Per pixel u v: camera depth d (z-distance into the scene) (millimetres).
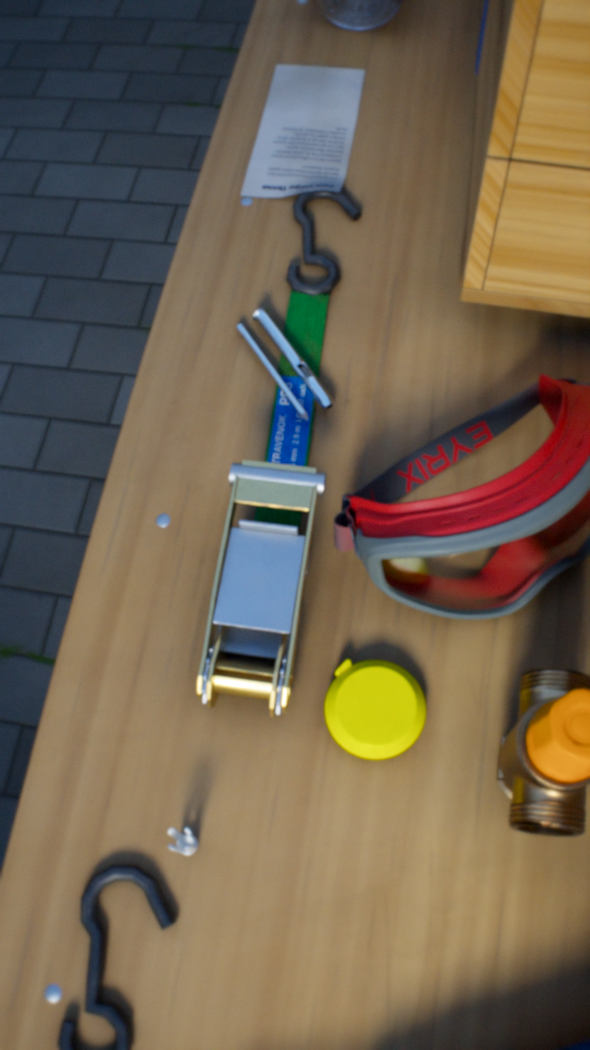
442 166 611
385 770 430
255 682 427
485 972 386
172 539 489
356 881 407
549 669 385
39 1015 383
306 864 411
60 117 1774
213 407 526
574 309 516
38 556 1326
